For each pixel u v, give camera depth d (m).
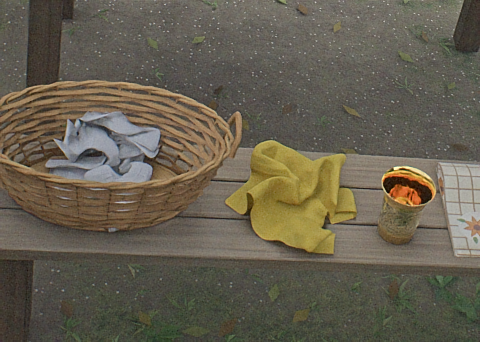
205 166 2.053
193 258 2.094
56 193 1.985
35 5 2.538
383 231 2.205
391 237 2.200
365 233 2.219
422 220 2.278
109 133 2.223
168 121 2.215
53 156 2.220
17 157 2.200
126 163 2.197
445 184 2.339
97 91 2.186
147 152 2.184
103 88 2.192
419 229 2.256
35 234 2.057
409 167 2.211
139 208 2.045
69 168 2.184
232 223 2.172
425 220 2.280
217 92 3.138
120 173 2.199
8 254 2.029
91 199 2.002
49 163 2.172
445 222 2.286
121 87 2.193
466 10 3.451
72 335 2.423
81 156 2.201
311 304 2.610
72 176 2.169
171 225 2.138
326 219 2.228
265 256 2.122
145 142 2.193
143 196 2.018
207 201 2.205
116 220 2.061
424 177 2.204
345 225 2.226
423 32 3.559
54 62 2.638
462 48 3.512
